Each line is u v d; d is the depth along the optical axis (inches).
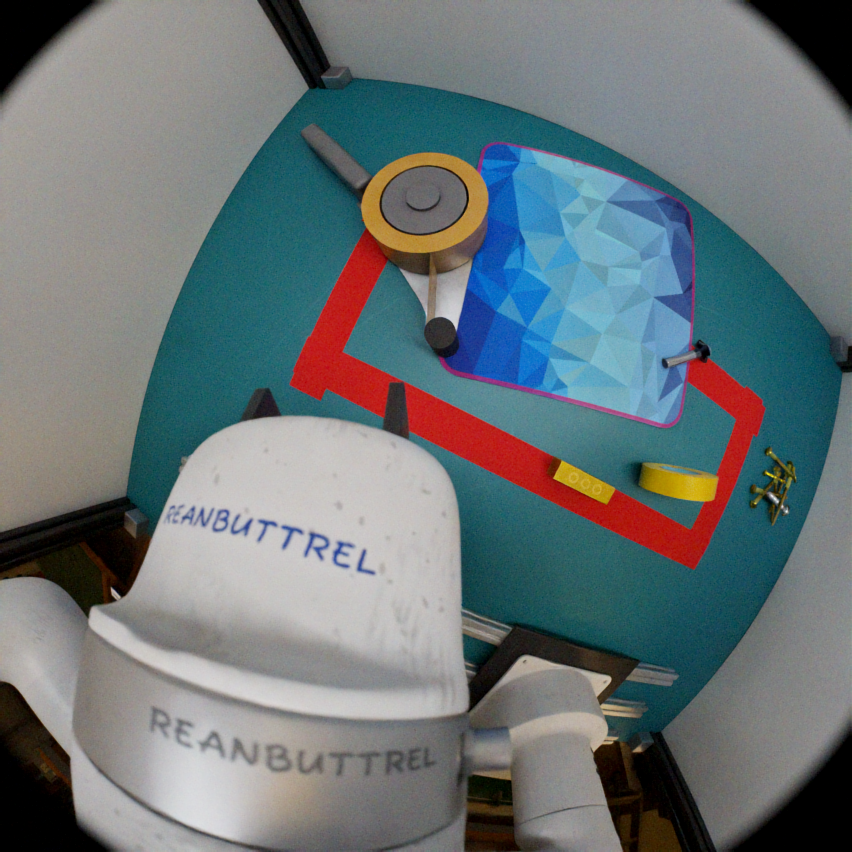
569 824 4.17
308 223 12.82
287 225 12.94
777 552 10.77
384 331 12.67
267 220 13.04
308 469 2.37
